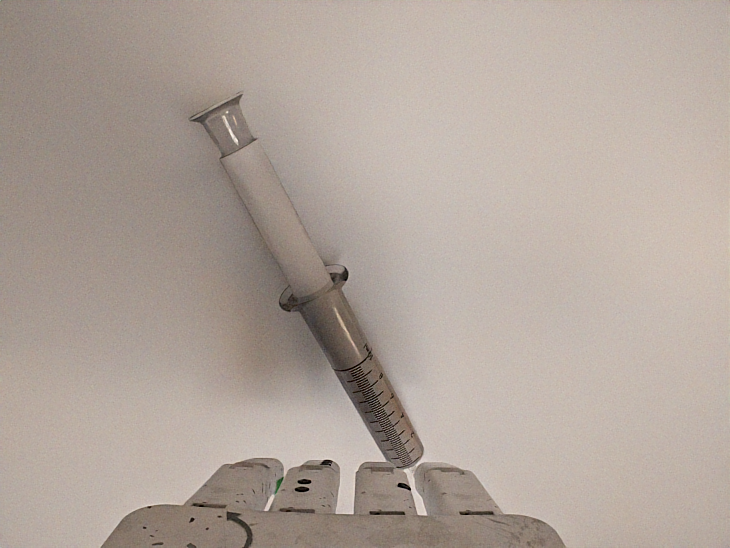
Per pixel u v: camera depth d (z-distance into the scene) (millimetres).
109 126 188
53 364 212
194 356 220
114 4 175
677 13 203
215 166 198
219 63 187
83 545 242
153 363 218
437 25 193
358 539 88
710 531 304
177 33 182
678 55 208
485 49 198
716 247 239
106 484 233
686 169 225
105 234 200
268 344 222
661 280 240
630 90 210
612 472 272
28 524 234
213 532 88
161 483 236
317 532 90
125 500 237
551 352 243
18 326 205
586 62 204
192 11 180
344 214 210
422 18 192
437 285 225
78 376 215
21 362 210
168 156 194
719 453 282
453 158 209
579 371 248
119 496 236
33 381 213
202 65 186
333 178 205
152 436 228
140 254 204
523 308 234
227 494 124
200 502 117
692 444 276
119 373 217
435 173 210
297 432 237
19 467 224
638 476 277
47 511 233
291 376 228
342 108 198
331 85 195
